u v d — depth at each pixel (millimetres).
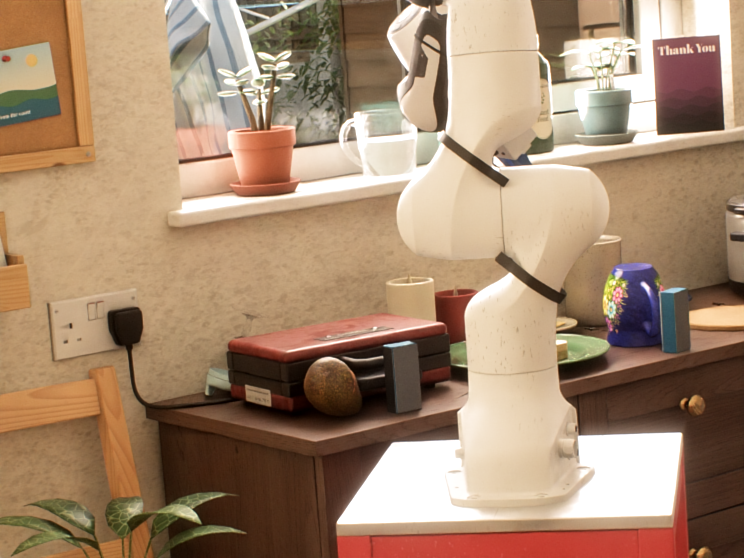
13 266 3005
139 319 3167
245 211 3265
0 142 3033
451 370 3286
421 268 3527
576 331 3544
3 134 3035
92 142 3116
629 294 3350
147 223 3202
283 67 3332
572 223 2580
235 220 3297
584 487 2600
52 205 3103
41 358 3110
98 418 3123
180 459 3181
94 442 3174
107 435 3111
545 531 2482
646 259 3840
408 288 3362
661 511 2464
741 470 3400
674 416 3310
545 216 2576
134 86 3171
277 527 3001
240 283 3312
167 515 2870
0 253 3034
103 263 3161
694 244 3911
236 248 3302
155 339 3225
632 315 3353
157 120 3199
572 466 2659
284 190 3336
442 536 2499
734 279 3733
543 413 2598
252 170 3330
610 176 3771
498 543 2489
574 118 3865
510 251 2607
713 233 3939
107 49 3139
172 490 3212
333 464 2906
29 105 3055
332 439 2878
